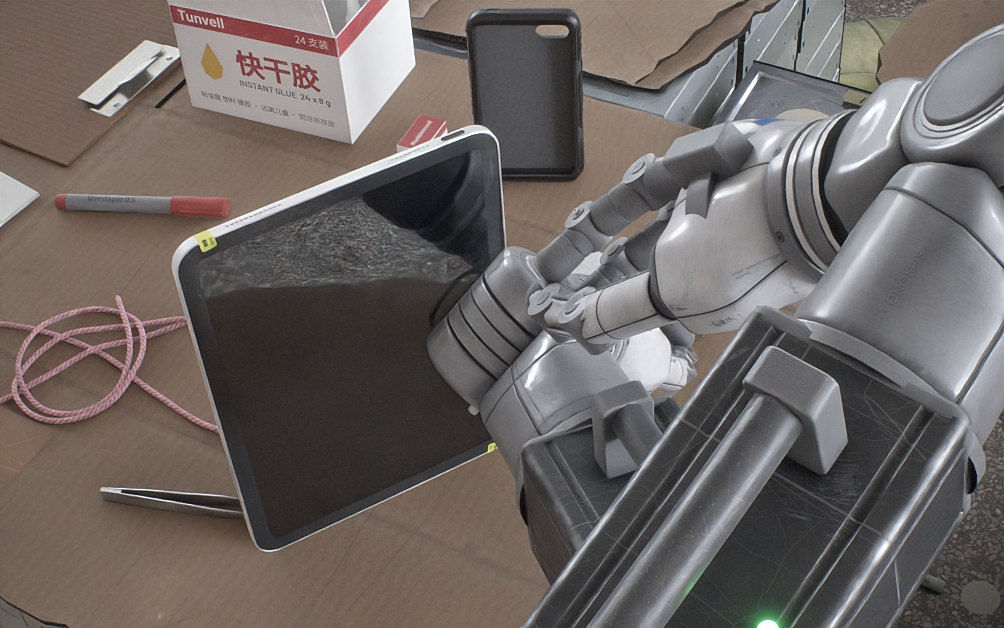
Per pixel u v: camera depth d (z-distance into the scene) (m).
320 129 1.159
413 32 1.266
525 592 0.858
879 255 0.414
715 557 0.380
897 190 0.428
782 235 0.509
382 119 1.176
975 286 0.402
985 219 0.408
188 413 0.965
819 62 1.595
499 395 0.667
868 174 0.464
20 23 1.308
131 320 1.033
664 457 0.397
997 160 0.418
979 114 0.422
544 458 0.606
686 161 0.542
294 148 1.157
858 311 0.405
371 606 0.857
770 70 1.272
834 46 1.638
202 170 1.147
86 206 1.113
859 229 0.432
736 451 0.353
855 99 1.237
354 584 0.869
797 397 0.354
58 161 1.162
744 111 1.238
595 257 0.842
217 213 1.094
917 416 0.383
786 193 0.504
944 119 0.433
